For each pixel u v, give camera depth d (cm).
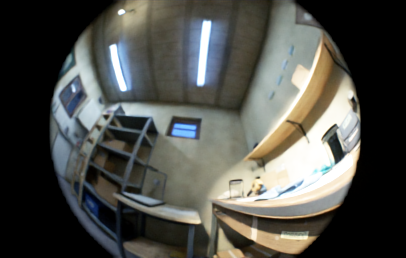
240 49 113.2
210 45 113.8
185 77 161.9
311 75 23.9
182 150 136.6
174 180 107.6
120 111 142.1
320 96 29.9
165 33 92.8
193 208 85.0
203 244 54.7
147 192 90.3
